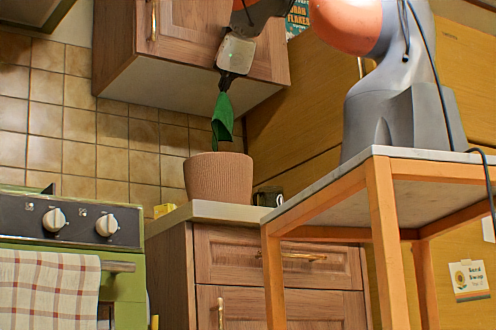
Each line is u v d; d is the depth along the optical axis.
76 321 1.302
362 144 1.253
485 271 2.037
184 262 1.654
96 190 2.222
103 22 2.311
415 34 1.345
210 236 1.702
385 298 0.990
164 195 2.349
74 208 1.450
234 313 1.672
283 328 1.326
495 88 2.346
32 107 2.187
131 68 2.148
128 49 2.102
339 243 1.912
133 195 2.287
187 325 1.607
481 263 2.036
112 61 2.196
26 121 2.162
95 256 1.374
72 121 2.249
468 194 1.286
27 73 2.213
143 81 2.237
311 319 1.789
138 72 2.176
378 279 1.010
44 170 2.147
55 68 2.271
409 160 1.070
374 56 1.399
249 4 2.043
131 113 2.376
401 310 0.980
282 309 1.338
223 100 2.172
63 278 1.312
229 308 1.669
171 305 1.680
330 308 1.829
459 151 1.205
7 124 2.126
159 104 2.409
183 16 2.188
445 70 2.222
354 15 1.325
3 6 2.099
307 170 2.246
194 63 2.154
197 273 1.652
